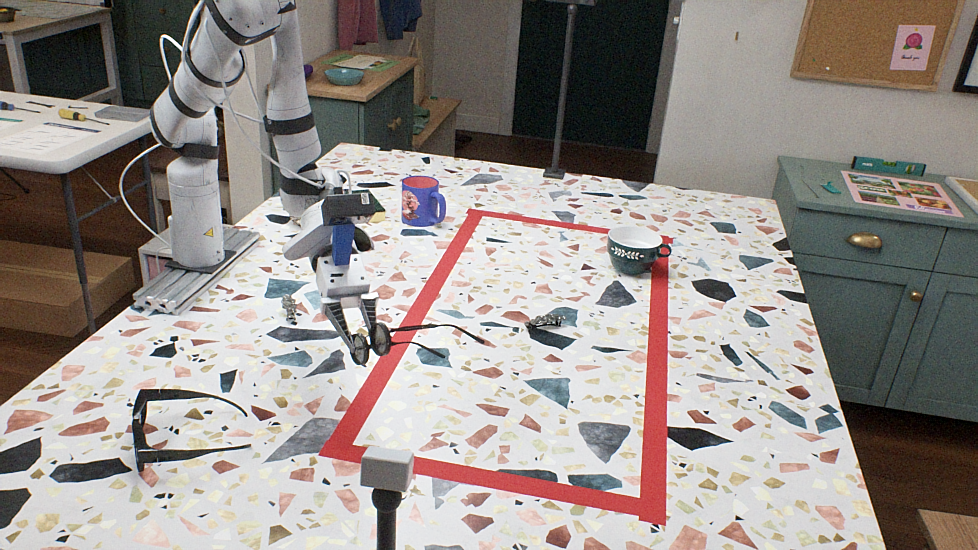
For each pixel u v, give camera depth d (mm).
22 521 1018
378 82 3073
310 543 1018
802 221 2422
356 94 2894
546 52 5224
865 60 2602
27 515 1028
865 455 2601
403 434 1225
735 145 2813
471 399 1318
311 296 1591
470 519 1074
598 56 5178
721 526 1095
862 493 1175
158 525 1028
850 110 2690
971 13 2497
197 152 1497
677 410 1329
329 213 1099
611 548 1045
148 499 1067
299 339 1446
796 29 2614
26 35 4242
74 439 1164
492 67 5323
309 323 1498
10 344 2838
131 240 3647
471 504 1100
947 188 2578
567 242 1910
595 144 5426
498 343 1480
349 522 1055
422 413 1275
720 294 1719
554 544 1044
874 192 2493
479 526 1064
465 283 1685
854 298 2505
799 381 1433
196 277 1570
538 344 1486
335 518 1060
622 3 5004
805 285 2517
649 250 1719
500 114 5452
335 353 1413
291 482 1115
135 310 1498
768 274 1826
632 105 5261
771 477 1193
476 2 5161
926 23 2522
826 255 2454
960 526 1582
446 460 1178
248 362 1370
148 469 1119
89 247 3556
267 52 2948
